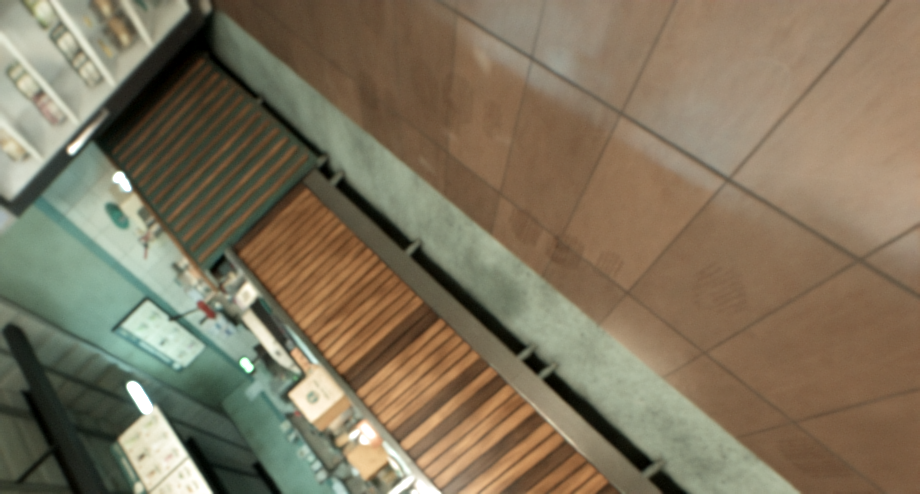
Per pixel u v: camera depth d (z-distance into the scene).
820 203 0.525
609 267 0.877
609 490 1.156
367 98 1.191
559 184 0.839
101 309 2.775
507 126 0.848
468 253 1.309
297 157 1.651
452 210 1.220
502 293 1.303
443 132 1.021
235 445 5.748
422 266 1.668
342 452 4.120
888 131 0.440
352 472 4.056
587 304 1.012
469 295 1.499
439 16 0.804
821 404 0.699
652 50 0.561
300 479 4.197
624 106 0.638
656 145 0.638
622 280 0.872
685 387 0.930
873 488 0.724
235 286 1.727
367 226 1.520
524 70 0.734
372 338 1.435
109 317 2.862
